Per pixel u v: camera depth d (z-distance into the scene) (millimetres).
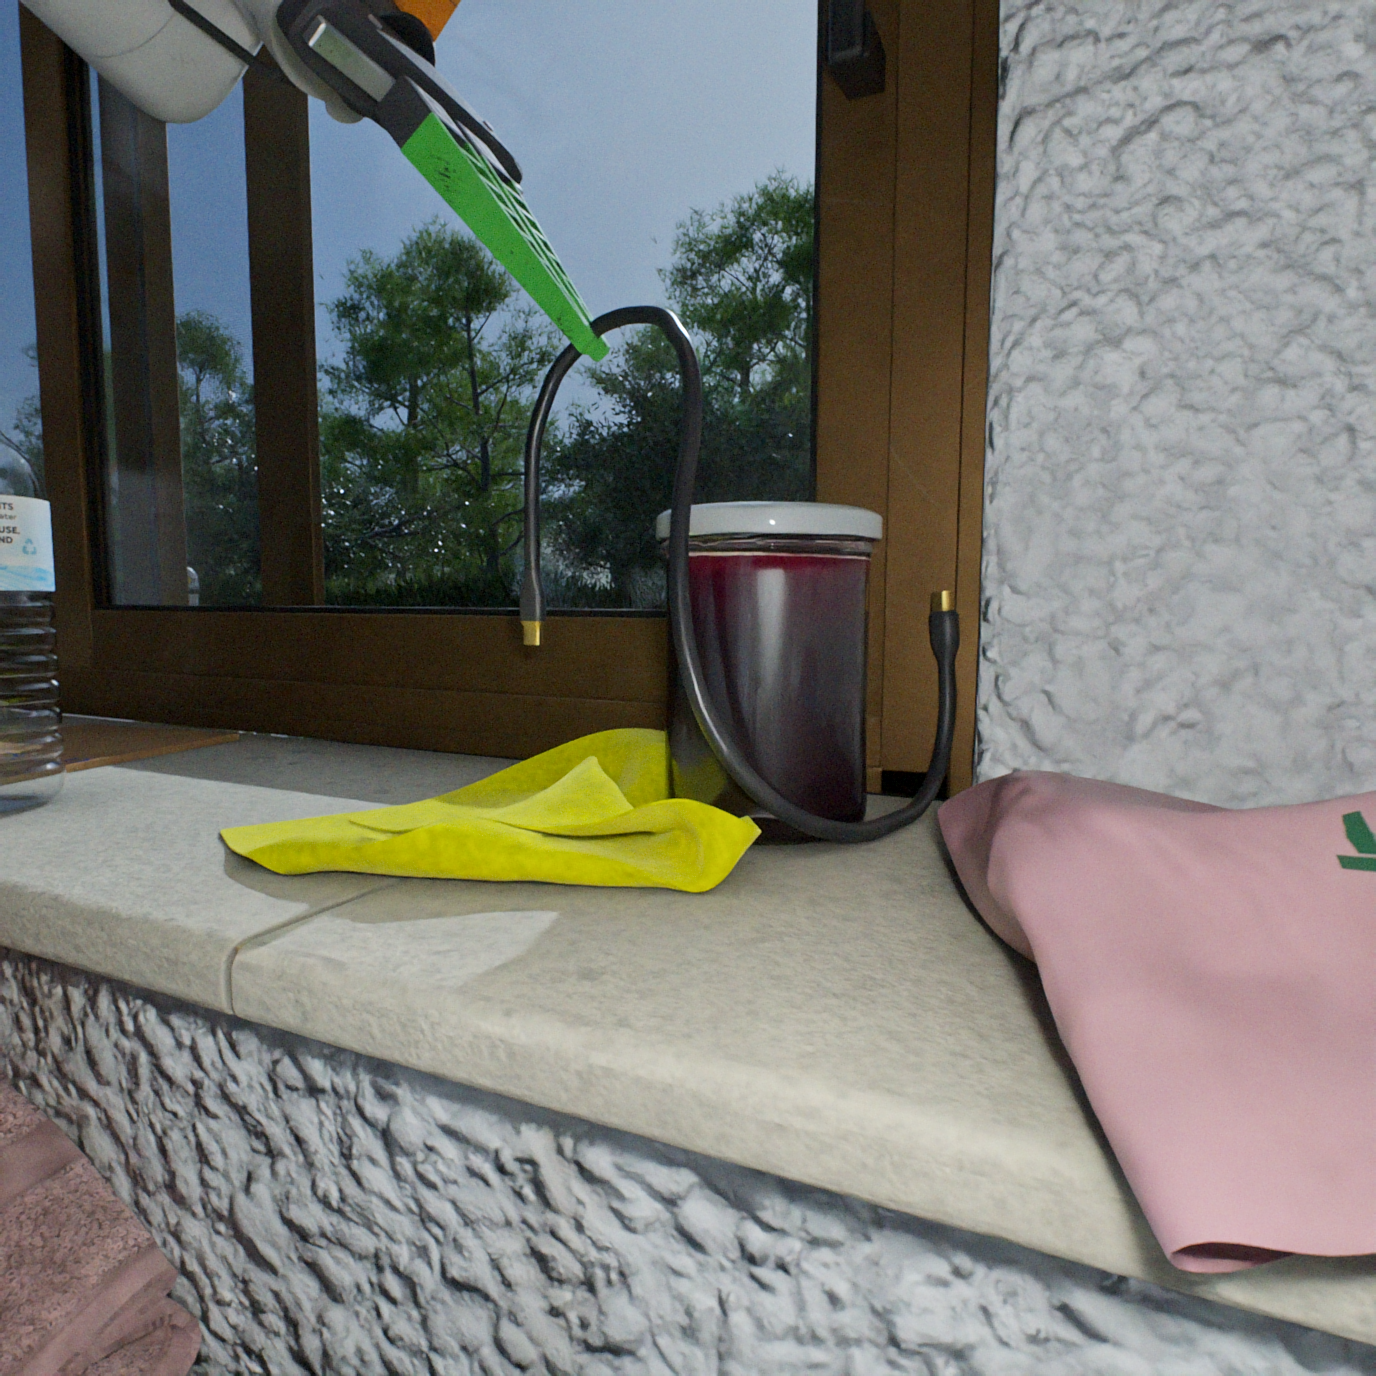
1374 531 301
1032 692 353
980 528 374
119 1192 299
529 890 268
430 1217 240
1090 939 162
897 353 382
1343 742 310
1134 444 329
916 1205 152
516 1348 229
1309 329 303
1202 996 149
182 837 323
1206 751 329
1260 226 307
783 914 249
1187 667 329
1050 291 337
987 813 244
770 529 297
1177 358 321
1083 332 333
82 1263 271
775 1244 196
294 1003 213
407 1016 198
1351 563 305
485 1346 235
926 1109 154
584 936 232
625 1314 214
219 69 432
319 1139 256
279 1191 264
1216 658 325
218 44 424
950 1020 186
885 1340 186
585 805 322
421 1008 197
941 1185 149
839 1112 157
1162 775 336
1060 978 156
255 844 306
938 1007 192
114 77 420
